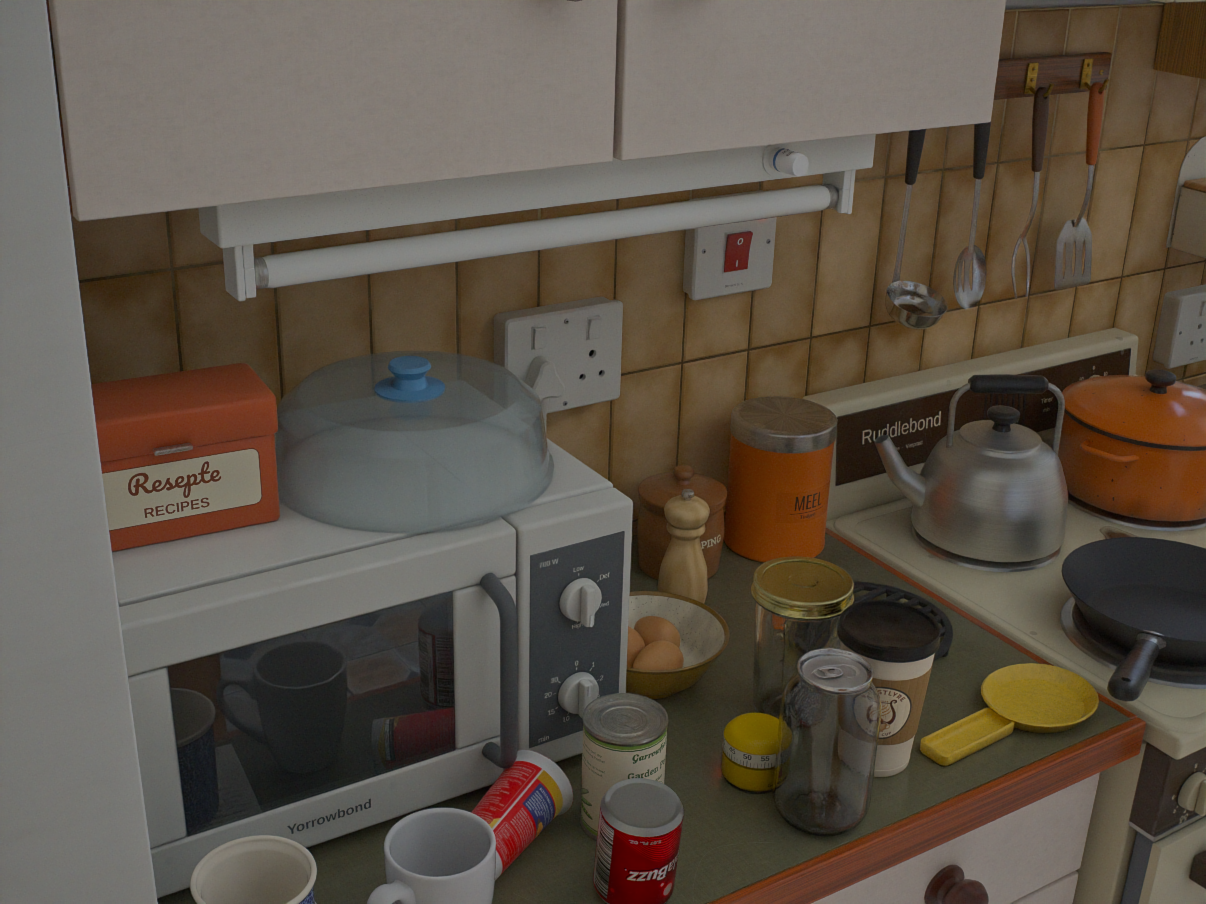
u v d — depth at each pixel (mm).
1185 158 2094
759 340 1774
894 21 1292
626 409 1700
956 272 1921
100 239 1300
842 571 1383
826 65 1268
